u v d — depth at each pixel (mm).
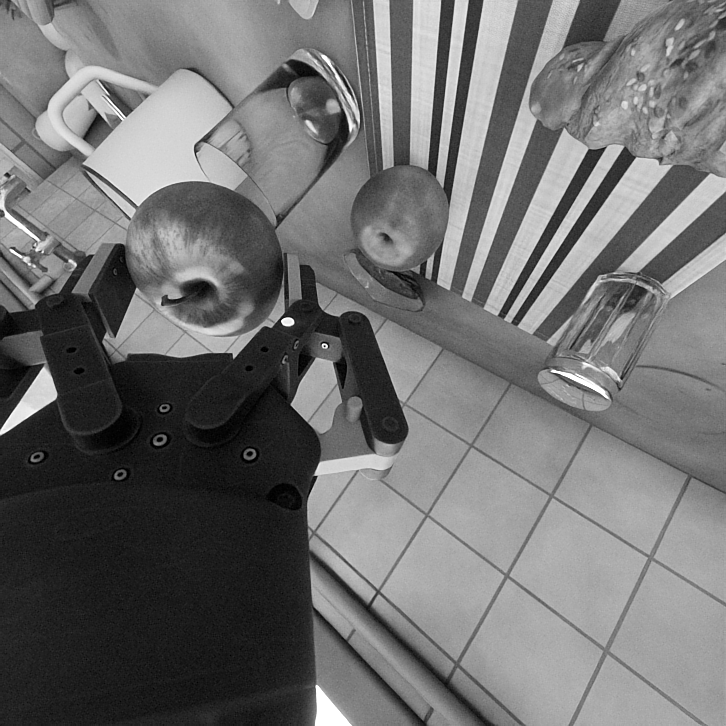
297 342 118
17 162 930
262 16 235
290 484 90
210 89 325
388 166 269
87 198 876
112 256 139
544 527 386
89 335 104
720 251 177
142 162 310
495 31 159
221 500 65
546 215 220
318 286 595
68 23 400
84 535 53
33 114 873
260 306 157
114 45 379
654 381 292
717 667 315
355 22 195
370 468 113
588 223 208
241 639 55
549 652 344
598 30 139
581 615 350
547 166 195
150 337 636
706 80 103
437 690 336
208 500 63
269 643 58
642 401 323
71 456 86
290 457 94
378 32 192
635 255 206
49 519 53
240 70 291
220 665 51
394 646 357
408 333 520
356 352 123
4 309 112
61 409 84
